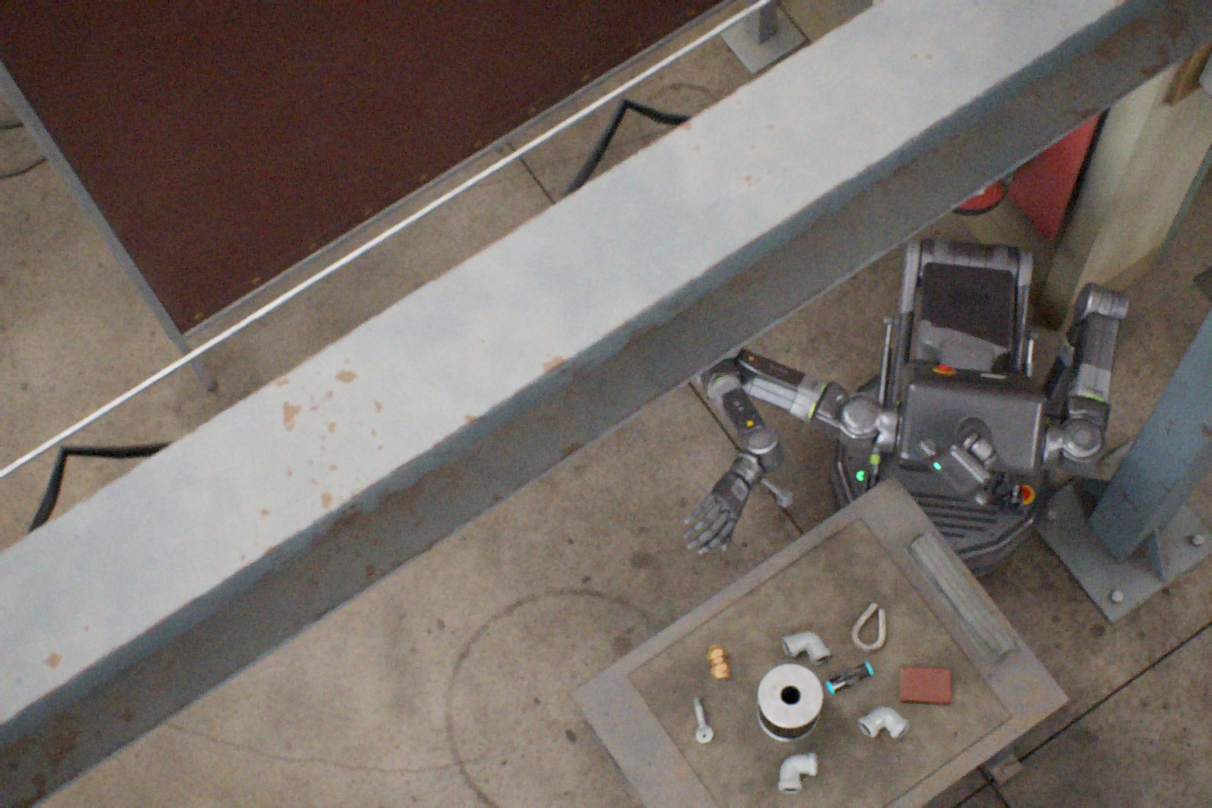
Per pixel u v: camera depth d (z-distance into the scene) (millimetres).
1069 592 4708
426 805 4605
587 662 4709
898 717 3962
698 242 1554
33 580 1482
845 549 4136
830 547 4139
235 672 1653
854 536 4145
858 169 1570
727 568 4775
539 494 4870
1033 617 4691
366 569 1680
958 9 1619
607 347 1714
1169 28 1830
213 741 4687
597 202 1572
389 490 1683
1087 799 4529
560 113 5257
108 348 5077
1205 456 4071
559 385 1720
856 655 4052
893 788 3950
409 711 4689
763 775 3973
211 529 1489
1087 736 4581
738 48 5291
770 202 1564
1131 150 4046
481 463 1709
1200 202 5063
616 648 4718
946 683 3996
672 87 5268
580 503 4855
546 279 1550
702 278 1552
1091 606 4693
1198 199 5066
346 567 1681
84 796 4655
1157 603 4687
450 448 1688
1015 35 1607
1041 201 4405
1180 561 4709
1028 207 4487
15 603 1476
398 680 4718
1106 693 4615
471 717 4675
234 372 5033
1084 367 4012
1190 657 4636
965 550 4502
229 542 1484
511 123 4844
